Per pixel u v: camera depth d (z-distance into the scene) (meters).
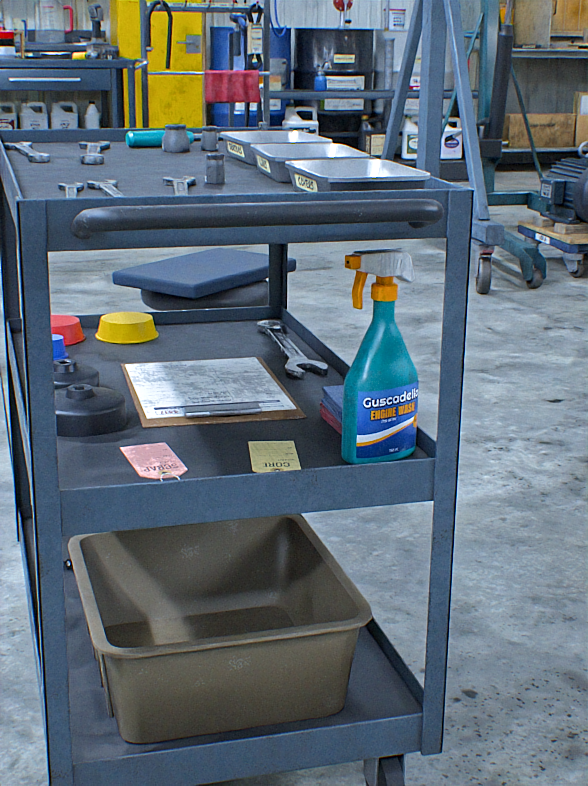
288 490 1.431
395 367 1.487
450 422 1.458
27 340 1.292
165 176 1.626
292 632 1.523
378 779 1.637
